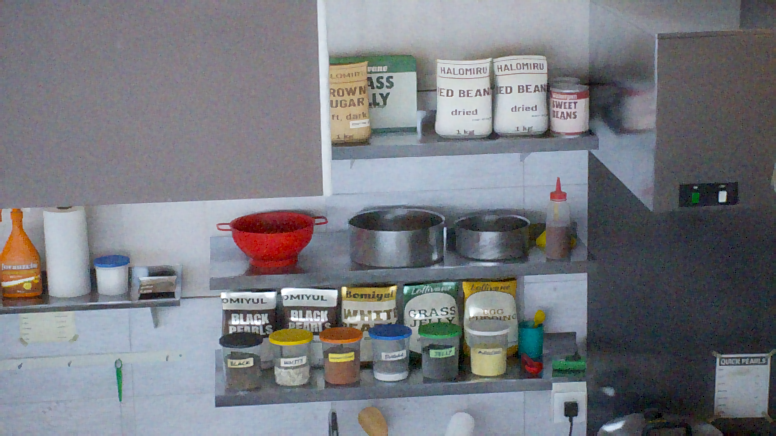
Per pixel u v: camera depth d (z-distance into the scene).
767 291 4.894
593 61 4.630
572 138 4.448
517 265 4.514
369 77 4.533
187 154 1.801
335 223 4.745
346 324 4.709
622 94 4.297
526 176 4.765
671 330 4.895
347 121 4.420
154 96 1.784
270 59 1.786
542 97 4.477
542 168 4.764
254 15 1.774
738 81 3.972
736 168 4.020
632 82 4.183
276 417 4.861
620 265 4.835
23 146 1.783
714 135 3.996
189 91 1.786
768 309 4.907
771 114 3.998
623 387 4.922
